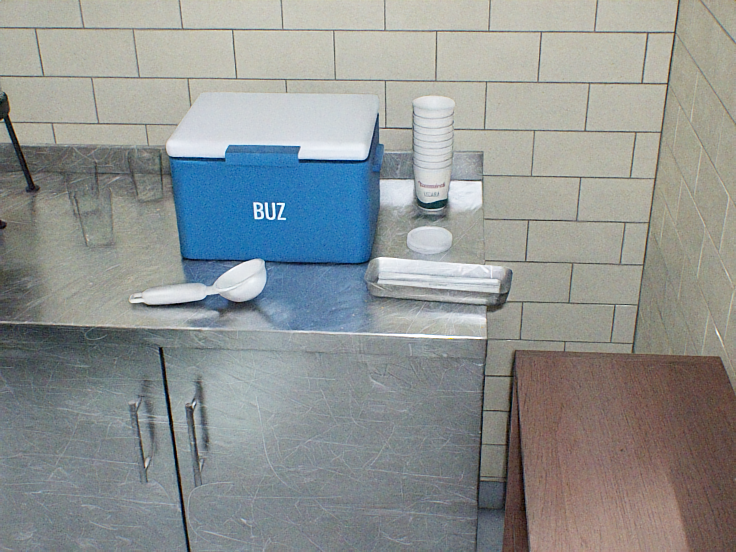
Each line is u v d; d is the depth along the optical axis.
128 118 2.081
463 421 1.642
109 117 2.084
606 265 2.151
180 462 1.737
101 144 2.100
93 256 1.789
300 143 1.649
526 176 2.069
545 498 1.218
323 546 1.804
